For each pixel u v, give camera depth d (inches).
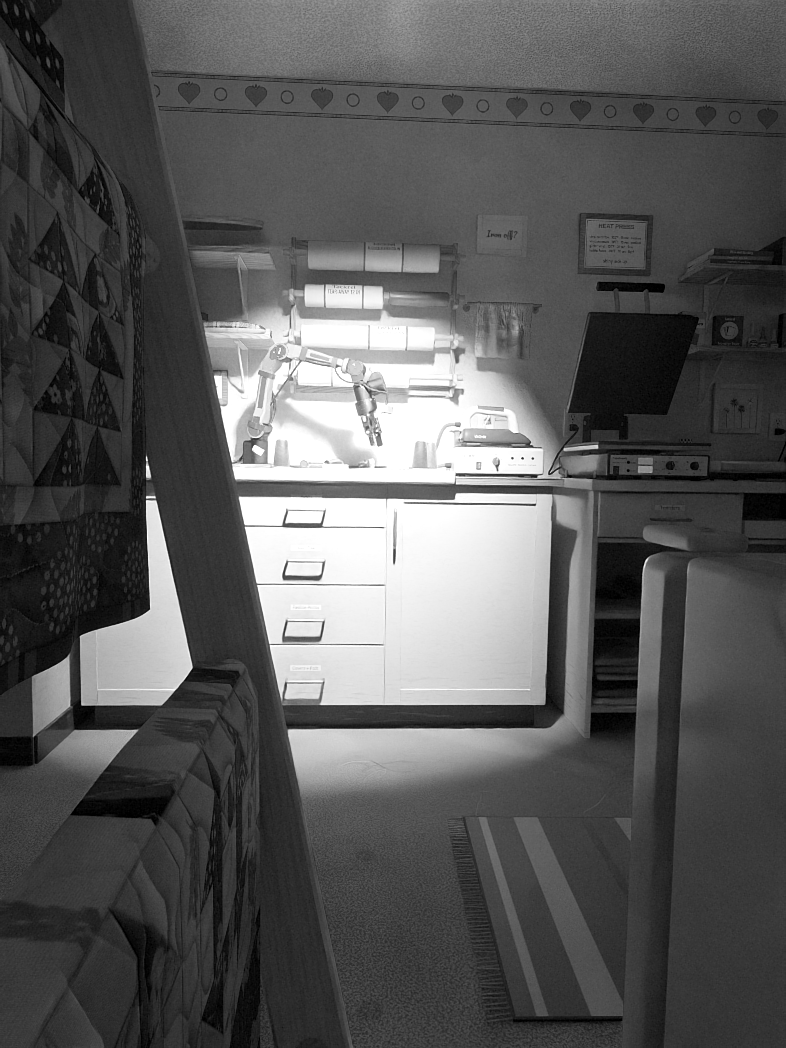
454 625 91.77
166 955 10.35
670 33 92.64
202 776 13.36
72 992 7.66
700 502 89.52
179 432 21.02
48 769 79.64
